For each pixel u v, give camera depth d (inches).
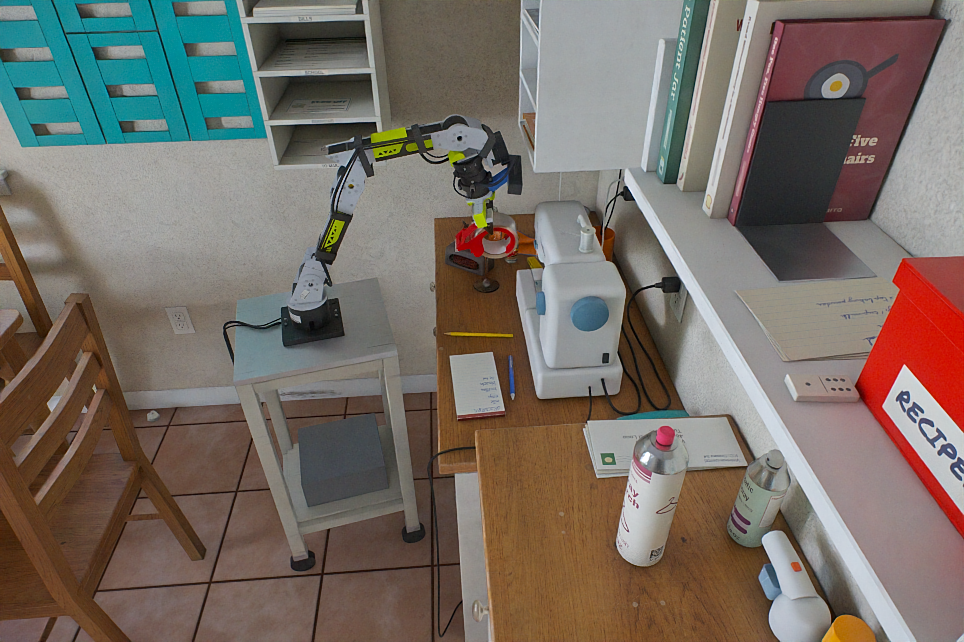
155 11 62.07
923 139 24.77
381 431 78.37
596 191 78.49
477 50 67.36
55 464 62.85
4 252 72.95
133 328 85.49
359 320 61.06
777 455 32.03
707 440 41.25
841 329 21.69
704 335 47.44
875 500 16.25
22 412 44.19
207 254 79.58
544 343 50.49
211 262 80.32
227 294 83.39
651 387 54.18
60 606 52.02
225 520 78.37
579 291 46.50
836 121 24.94
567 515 37.12
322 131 68.10
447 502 80.20
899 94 24.66
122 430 60.55
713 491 38.39
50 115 67.12
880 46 23.48
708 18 26.40
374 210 77.71
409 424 90.96
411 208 77.93
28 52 64.12
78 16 61.81
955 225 23.44
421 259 82.46
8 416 42.95
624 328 60.73
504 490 38.58
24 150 70.02
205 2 62.65
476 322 61.69
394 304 86.44
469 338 59.72
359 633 67.05
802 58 23.52
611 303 47.04
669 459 29.58
